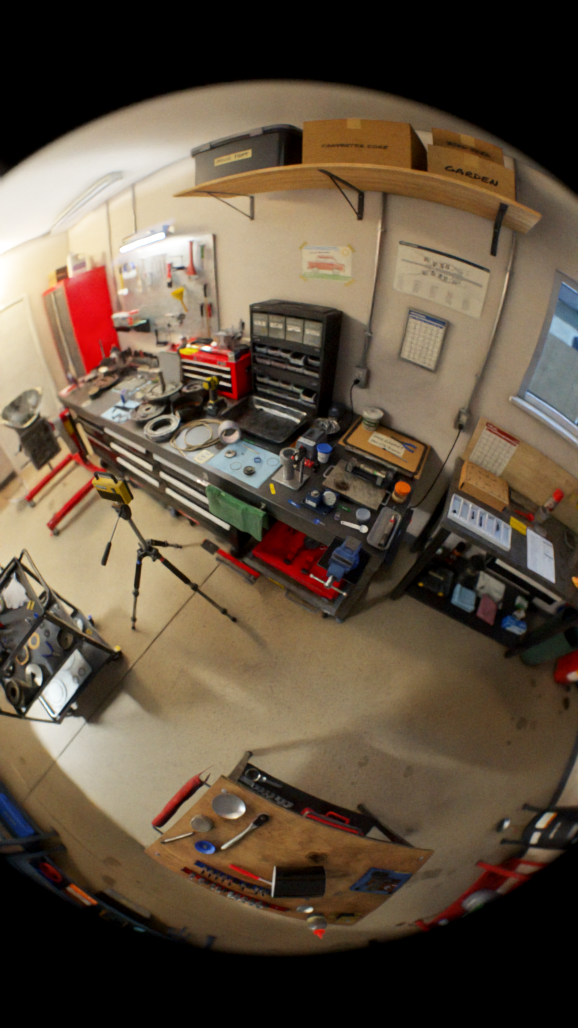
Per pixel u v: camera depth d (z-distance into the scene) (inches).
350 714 55.59
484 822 27.24
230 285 55.57
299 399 64.04
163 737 50.47
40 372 91.55
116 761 44.10
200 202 37.01
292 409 61.58
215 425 61.64
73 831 24.13
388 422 62.29
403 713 54.59
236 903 17.00
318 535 47.38
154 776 43.45
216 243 46.72
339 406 62.83
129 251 56.09
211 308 62.78
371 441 58.85
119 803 36.09
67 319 69.96
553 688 49.31
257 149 14.88
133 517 89.13
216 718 54.82
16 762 33.14
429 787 40.49
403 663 62.63
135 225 46.72
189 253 49.53
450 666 60.76
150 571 77.64
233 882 12.37
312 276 45.34
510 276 23.52
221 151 15.70
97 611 68.92
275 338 54.06
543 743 38.44
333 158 14.13
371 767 46.60
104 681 57.20
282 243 41.52
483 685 55.91
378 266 36.76
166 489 74.52
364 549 43.12
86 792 35.54
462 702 54.07
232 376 63.40
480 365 40.10
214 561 80.32
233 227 41.61
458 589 65.12
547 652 48.09
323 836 18.33
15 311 60.61
